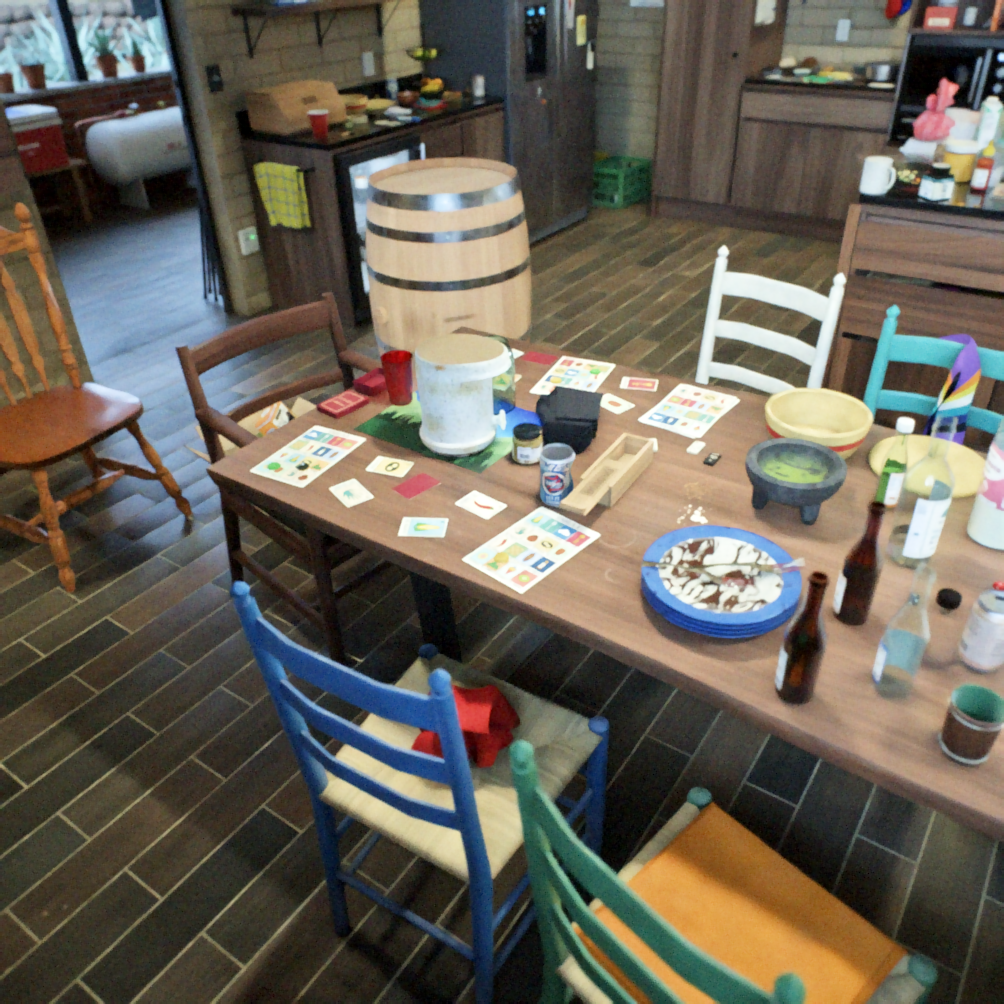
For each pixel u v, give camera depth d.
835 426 1.967
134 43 6.721
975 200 2.942
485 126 4.941
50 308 2.877
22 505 3.208
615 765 2.141
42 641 2.582
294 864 1.939
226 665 2.474
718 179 5.699
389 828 1.496
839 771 2.106
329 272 4.432
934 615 1.450
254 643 1.310
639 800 2.054
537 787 1.020
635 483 1.817
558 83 5.152
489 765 1.567
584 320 4.542
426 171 3.523
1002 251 2.865
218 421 2.308
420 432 1.956
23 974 1.750
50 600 2.741
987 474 1.552
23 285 3.675
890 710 1.280
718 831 1.424
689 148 5.711
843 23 5.394
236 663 2.480
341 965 1.747
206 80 4.091
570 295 4.854
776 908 1.310
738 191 5.661
